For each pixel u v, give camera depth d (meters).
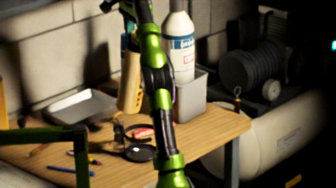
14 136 1.665
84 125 1.690
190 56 2.293
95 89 2.585
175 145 1.823
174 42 2.257
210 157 2.783
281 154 2.800
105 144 2.218
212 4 2.950
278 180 3.488
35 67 2.402
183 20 2.252
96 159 2.137
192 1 2.837
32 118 2.388
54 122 2.342
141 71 1.833
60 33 2.439
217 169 2.787
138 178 2.038
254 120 2.700
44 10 2.366
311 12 3.481
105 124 2.339
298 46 2.796
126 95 2.154
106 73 2.637
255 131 2.678
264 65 2.705
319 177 3.027
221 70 2.748
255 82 2.691
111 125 2.331
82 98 2.497
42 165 2.111
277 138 2.748
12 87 2.357
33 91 2.422
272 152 2.740
